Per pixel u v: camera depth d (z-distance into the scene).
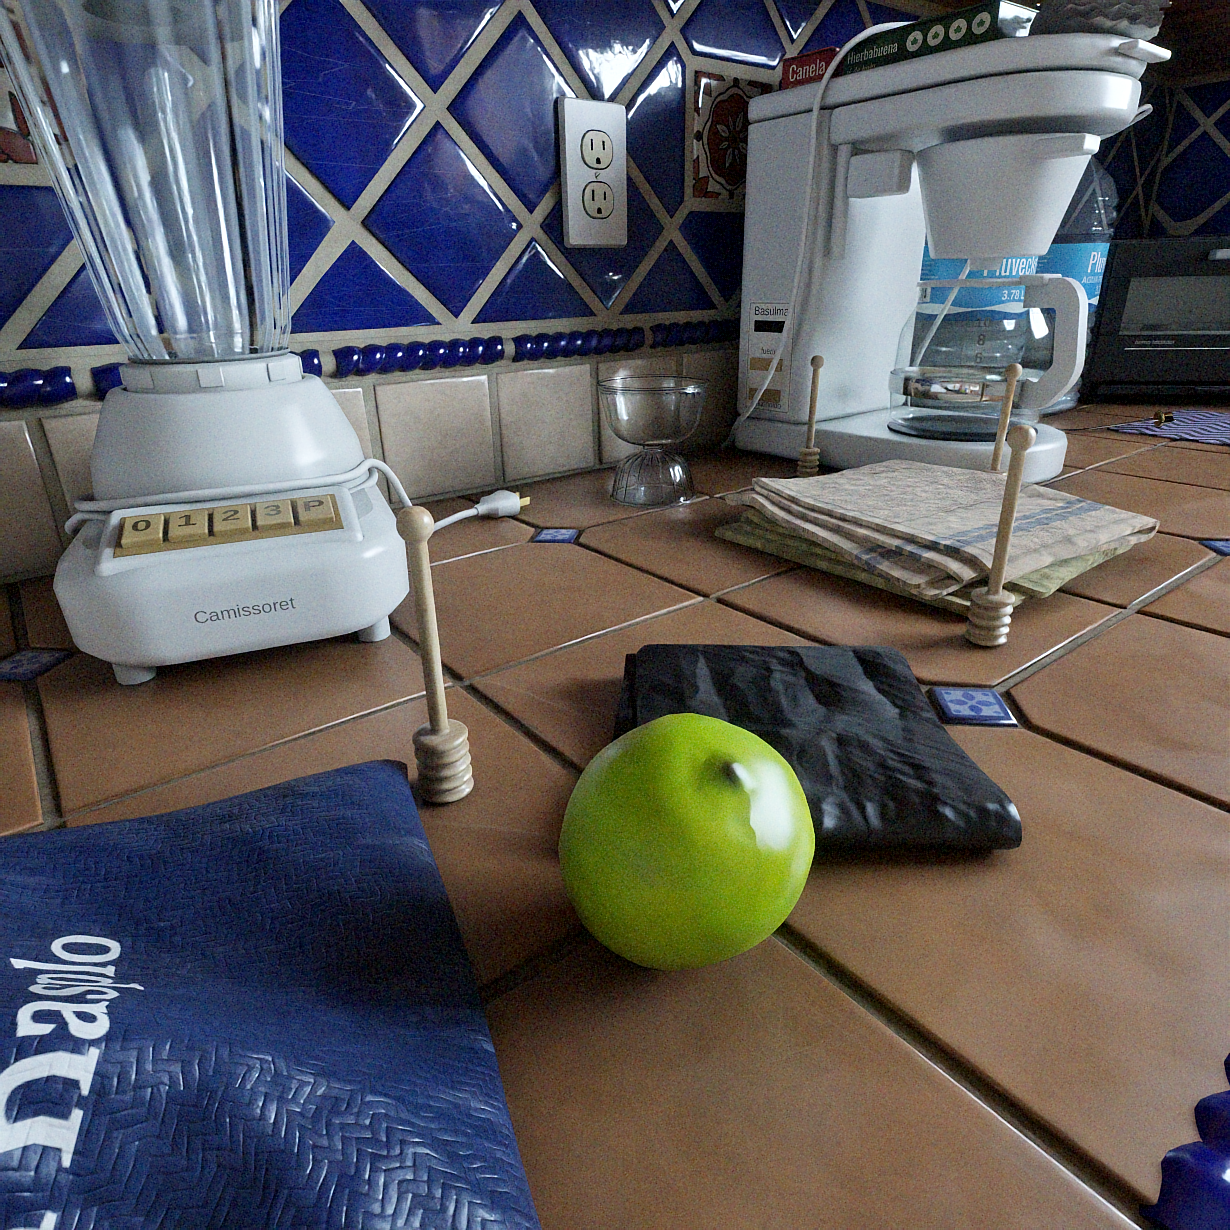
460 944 0.213
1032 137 0.590
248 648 0.383
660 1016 0.206
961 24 0.606
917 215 0.784
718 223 0.795
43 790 0.310
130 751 0.331
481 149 0.628
